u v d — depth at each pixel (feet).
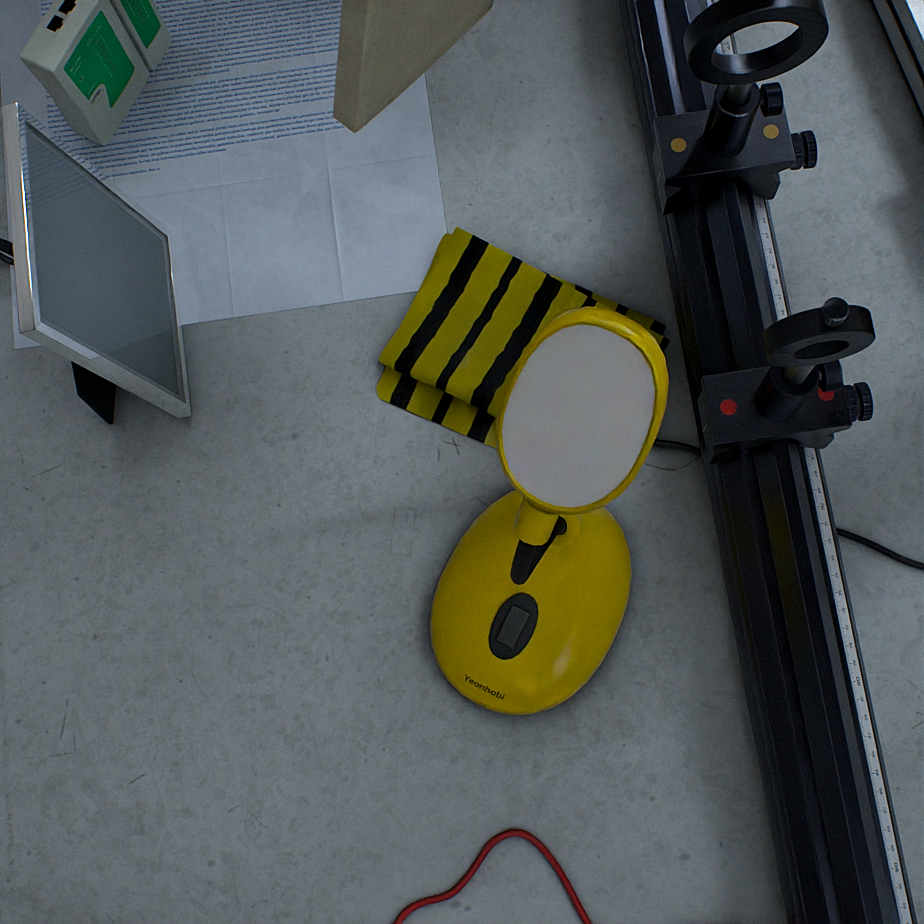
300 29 2.908
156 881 2.490
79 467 2.693
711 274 2.499
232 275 2.776
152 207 2.823
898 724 2.489
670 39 2.621
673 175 2.420
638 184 2.780
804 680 2.263
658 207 2.630
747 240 2.430
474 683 2.472
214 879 2.485
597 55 2.857
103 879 2.496
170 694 2.573
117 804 2.528
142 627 2.607
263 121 2.859
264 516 2.649
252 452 2.682
